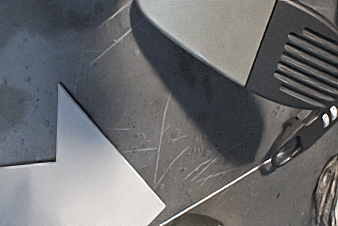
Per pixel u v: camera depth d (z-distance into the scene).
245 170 0.230
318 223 0.277
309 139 0.225
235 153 0.218
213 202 0.230
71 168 0.166
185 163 0.202
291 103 0.149
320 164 0.268
